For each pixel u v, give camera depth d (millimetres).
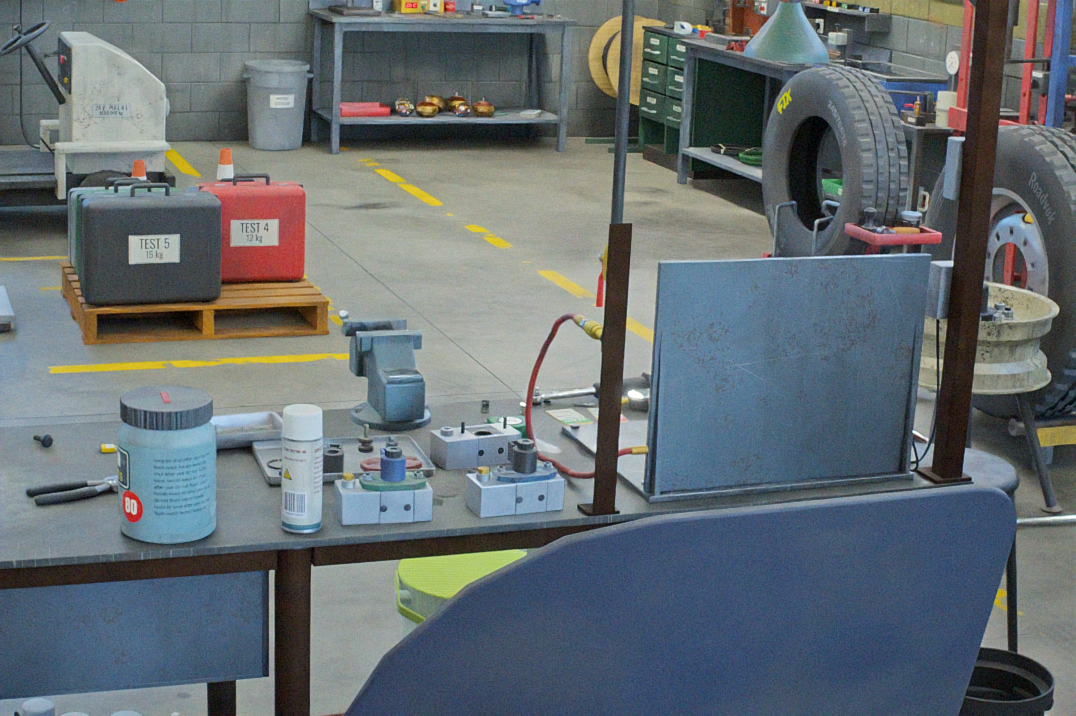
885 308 3249
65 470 3165
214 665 2970
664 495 3164
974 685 3741
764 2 10817
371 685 1277
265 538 2903
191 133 12213
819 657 1413
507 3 12337
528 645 1306
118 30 11871
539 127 13074
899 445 3333
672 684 1373
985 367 5456
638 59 12467
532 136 12984
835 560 1367
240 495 3093
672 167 11895
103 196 7101
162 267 7131
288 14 12245
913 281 3256
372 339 3518
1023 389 5480
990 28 3128
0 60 11647
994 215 6521
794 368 3212
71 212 7629
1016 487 3819
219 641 2963
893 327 3265
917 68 9962
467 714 1319
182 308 7180
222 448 3307
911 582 1407
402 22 11812
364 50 12491
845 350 3241
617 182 2960
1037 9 8208
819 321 3207
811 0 11049
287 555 2912
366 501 2980
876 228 5942
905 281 3250
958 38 9562
